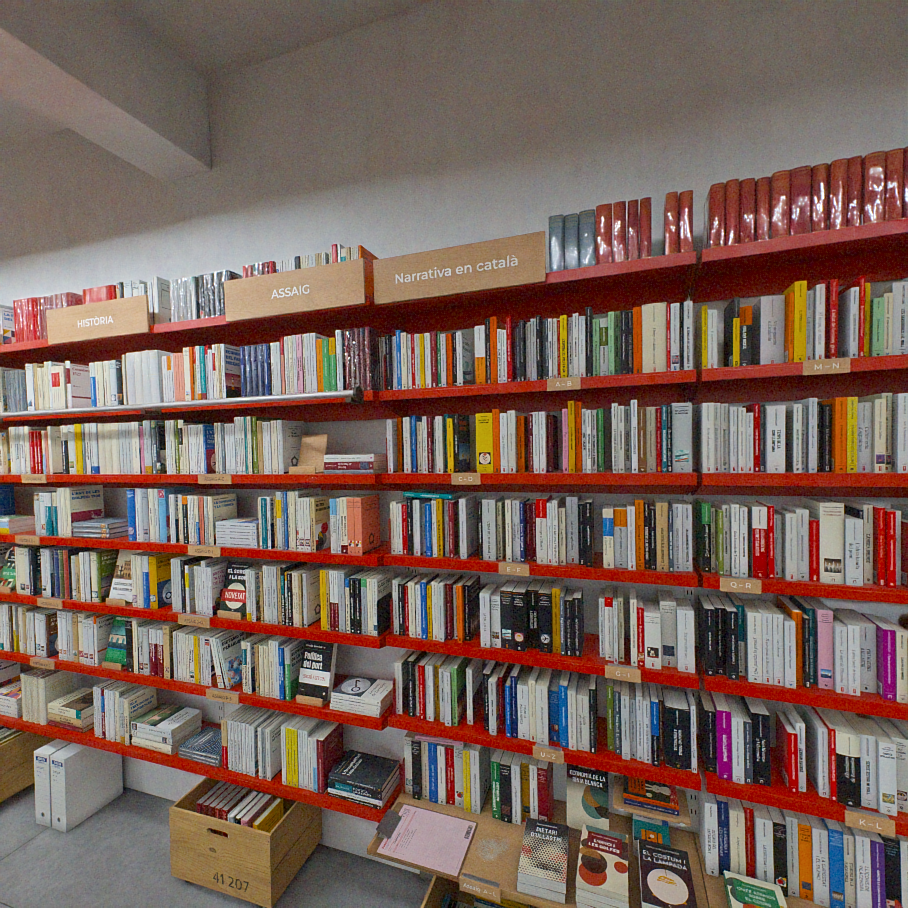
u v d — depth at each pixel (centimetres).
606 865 141.9
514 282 150.9
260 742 192.8
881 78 139.9
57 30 163.2
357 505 173.5
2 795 244.5
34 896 197.8
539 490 175.6
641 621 145.6
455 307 183.0
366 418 198.8
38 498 233.6
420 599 170.4
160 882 201.1
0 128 252.5
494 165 178.0
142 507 210.8
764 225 131.5
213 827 190.2
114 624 227.2
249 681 193.6
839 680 130.1
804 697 130.5
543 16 170.2
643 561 145.6
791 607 137.0
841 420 126.9
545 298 172.2
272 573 187.5
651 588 165.5
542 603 156.5
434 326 186.9
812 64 145.0
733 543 136.5
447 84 182.9
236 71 215.2
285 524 184.8
